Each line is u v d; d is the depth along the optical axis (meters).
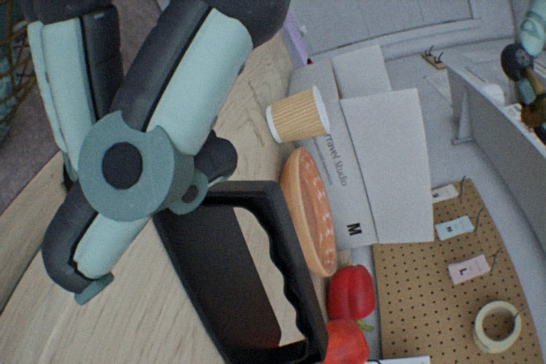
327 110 0.422
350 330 0.295
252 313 0.209
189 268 0.157
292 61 0.666
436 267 0.622
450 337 0.481
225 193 0.163
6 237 0.491
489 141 0.753
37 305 0.126
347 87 0.615
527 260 0.512
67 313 0.086
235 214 0.223
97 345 0.093
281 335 0.245
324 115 0.391
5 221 0.497
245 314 0.199
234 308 0.188
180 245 0.156
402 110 0.379
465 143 0.917
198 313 0.157
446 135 0.996
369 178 0.476
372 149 0.439
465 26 1.527
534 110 0.266
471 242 0.620
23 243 0.534
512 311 0.410
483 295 0.507
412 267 0.655
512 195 0.666
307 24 1.763
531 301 0.439
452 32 1.594
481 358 0.410
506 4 1.332
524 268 0.504
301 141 0.459
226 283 0.188
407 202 0.478
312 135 0.364
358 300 0.397
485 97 0.688
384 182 0.470
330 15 1.704
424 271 0.631
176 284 0.150
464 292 0.538
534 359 0.335
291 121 0.352
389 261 0.699
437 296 0.567
